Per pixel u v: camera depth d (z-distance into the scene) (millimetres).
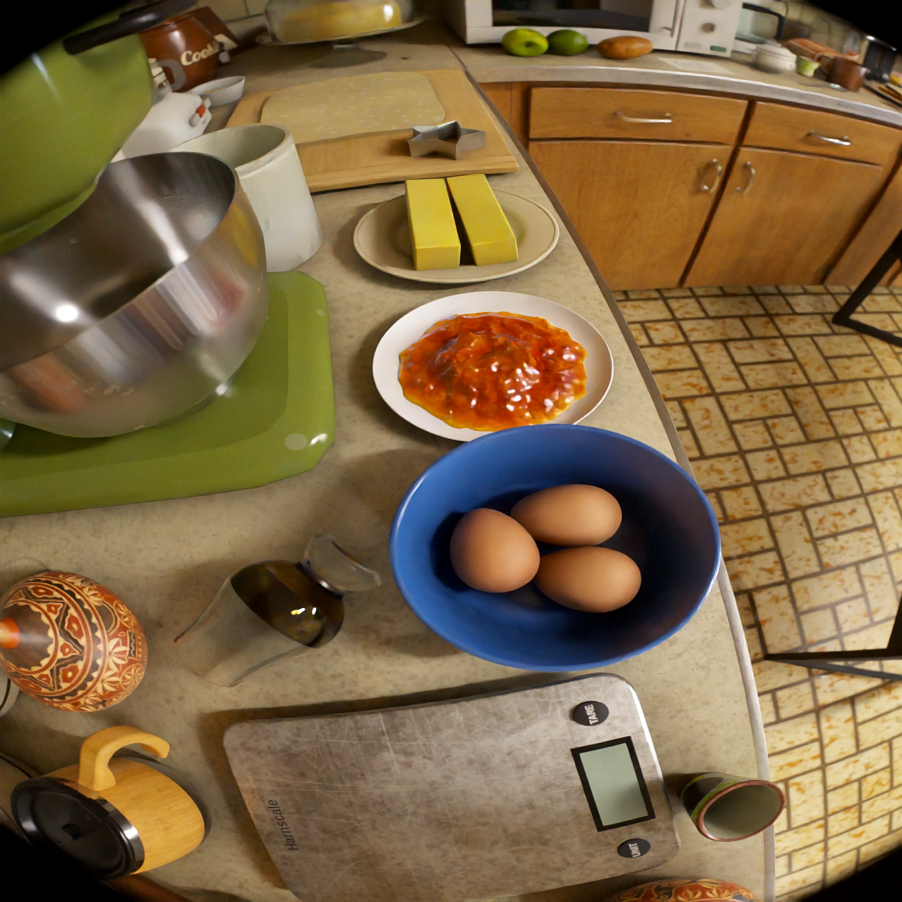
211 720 282
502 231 401
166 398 262
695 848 230
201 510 349
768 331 1518
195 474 328
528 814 234
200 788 257
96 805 165
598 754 250
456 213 449
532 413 363
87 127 130
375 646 307
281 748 255
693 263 1353
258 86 705
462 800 240
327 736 259
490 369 364
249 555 334
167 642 306
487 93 786
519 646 267
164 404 267
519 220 454
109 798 180
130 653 261
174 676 296
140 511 349
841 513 1247
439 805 238
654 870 223
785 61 703
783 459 1323
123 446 333
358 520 344
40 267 302
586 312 416
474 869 215
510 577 277
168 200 305
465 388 364
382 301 426
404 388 378
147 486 326
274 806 236
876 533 1215
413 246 405
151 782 219
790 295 1591
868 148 879
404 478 356
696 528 283
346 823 232
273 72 744
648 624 266
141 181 284
